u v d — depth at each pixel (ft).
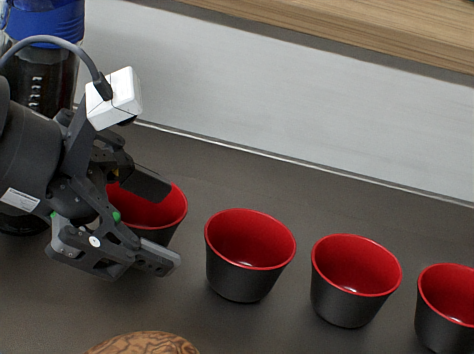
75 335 3.274
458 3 3.754
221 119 3.877
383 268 3.572
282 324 3.492
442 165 3.873
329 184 3.932
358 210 3.978
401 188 3.910
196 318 3.433
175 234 3.723
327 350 3.443
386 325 3.588
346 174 3.906
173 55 3.761
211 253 3.415
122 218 3.667
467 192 3.922
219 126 3.893
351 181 3.914
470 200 3.939
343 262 3.623
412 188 3.920
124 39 3.750
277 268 3.394
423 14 3.636
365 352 3.471
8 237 3.543
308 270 3.720
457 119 3.767
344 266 3.630
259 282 3.428
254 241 3.615
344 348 3.465
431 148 3.841
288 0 3.520
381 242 3.920
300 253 3.781
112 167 2.909
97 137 2.953
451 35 3.561
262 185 3.968
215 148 3.906
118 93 2.597
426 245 3.960
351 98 3.771
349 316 3.459
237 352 3.356
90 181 2.751
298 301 3.590
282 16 3.543
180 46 3.739
